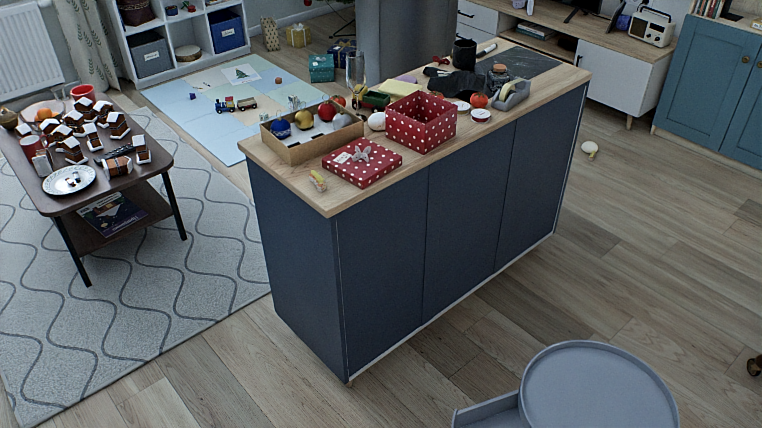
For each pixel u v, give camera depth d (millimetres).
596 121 3451
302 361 2120
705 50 2878
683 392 1989
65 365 2102
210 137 3341
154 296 2372
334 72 4013
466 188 1847
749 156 2926
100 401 1992
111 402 1989
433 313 2105
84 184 2216
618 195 2878
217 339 2203
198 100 3700
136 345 2169
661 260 2509
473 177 1843
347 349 1834
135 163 2349
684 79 3026
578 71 2050
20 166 2347
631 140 3280
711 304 2304
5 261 2543
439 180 1715
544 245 2596
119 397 2005
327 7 4896
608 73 3239
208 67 4113
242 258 2545
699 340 2165
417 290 1952
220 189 2939
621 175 3012
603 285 2398
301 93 3752
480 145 1780
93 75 3674
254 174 1733
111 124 2456
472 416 1578
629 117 3318
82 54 3567
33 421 1916
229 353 2151
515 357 2121
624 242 2604
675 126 3171
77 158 2330
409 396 2000
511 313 2287
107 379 2050
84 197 2173
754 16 2845
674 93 3094
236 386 2039
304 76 3970
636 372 1556
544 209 2330
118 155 2376
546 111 1956
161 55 3848
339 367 1891
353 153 1596
